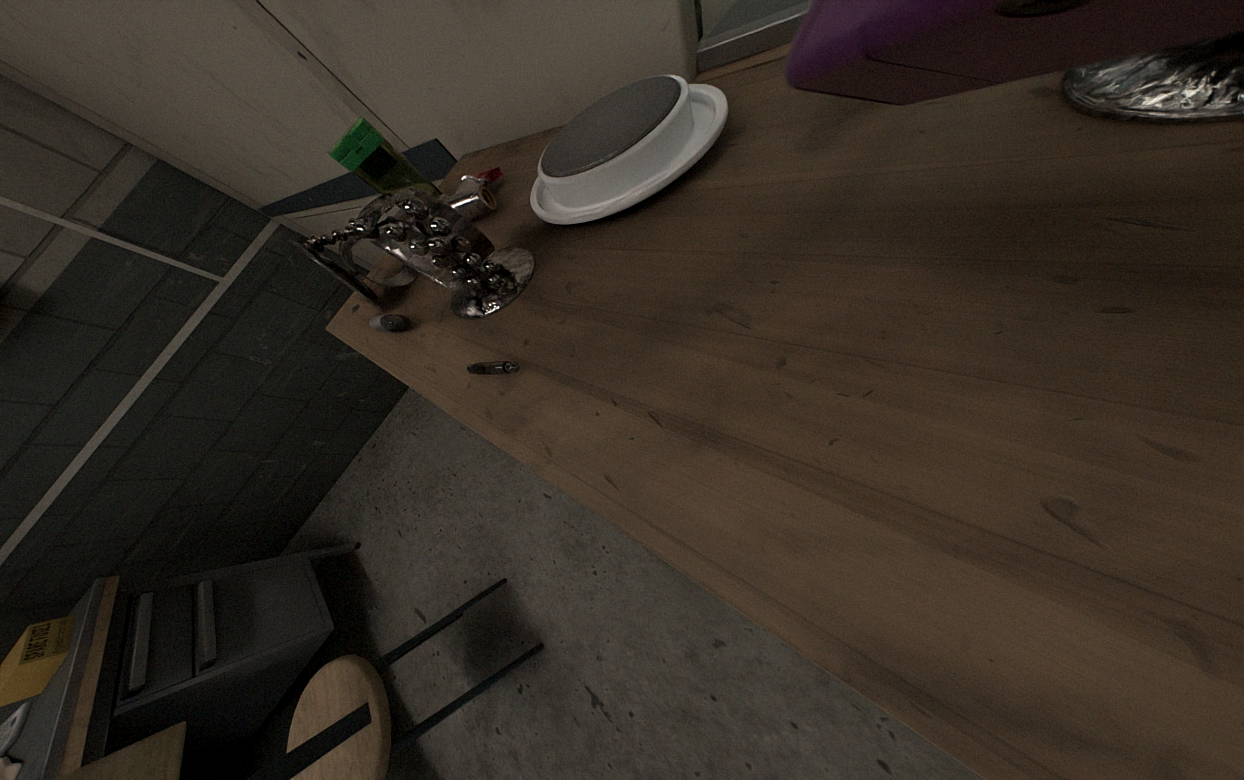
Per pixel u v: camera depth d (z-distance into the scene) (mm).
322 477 1738
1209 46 64
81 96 611
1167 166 65
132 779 394
